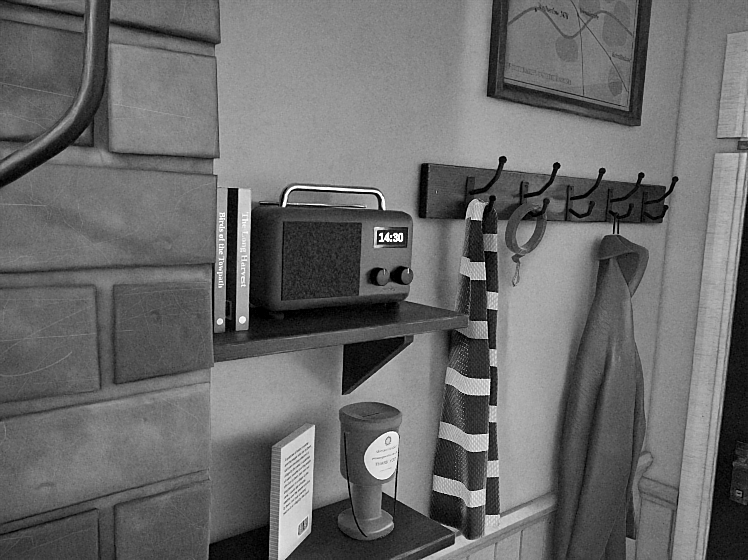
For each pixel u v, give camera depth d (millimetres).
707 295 1729
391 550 999
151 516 449
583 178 1494
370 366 1040
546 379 1530
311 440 1013
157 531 453
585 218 1518
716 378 1728
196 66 430
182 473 461
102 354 420
